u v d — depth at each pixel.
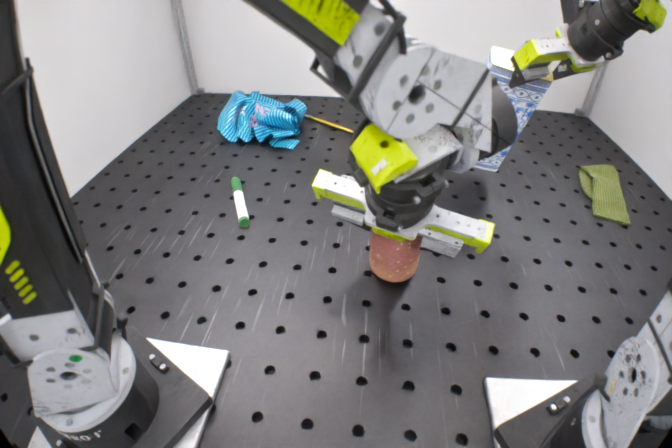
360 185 0.251
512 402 0.331
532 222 0.571
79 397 0.233
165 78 0.912
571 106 0.957
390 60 0.181
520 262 0.499
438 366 0.375
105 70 0.685
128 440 0.276
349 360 0.382
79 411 0.246
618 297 0.441
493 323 0.418
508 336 0.403
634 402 0.202
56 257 0.177
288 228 0.559
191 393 0.326
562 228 0.559
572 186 0.659
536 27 0.842
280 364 0.378
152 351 0.360
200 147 0.782
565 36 0.389
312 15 0.148
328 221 0.573
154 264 0.495
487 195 0.633
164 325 0.415
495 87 0.249
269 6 0.140
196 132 0.845
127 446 0.279
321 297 0.451
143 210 0.608
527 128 0.872
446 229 0.327
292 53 0.969
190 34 0.962
